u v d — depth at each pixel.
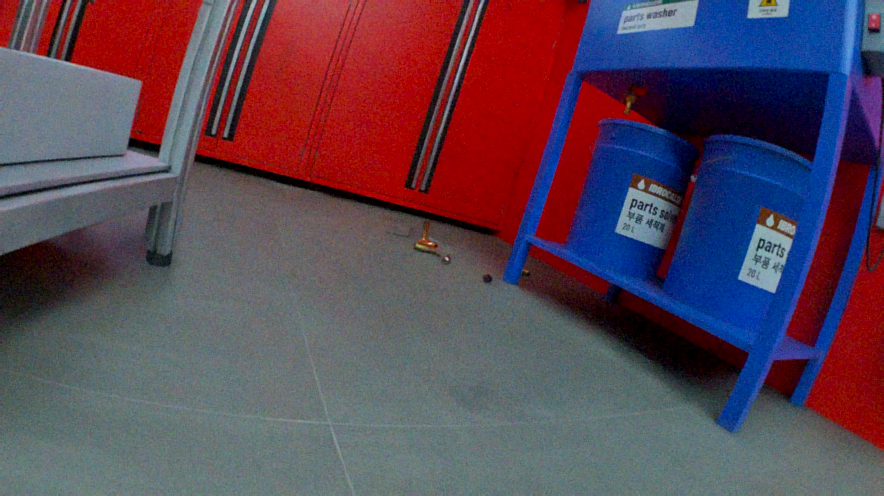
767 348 0.557
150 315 0.422
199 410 0.315
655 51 0.872
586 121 1.781
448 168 1.988
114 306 0.405
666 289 0.882
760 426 0.626
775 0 0.603
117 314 0.393
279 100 1.613
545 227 1.896
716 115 0.982
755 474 0.450
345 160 1.786
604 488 0.377
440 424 0.426
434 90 1.877
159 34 1.344
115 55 1.289
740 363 1.008
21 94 0.257
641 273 1.017
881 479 0.460
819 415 0.759
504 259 1.608
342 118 1.733
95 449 0.222
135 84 0.448
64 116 0.329
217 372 0.378
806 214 0.537
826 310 0.821
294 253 0.849
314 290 0.688
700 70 0.769
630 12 0.956
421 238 1.493
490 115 2.002
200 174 1.349
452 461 0.369
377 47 1.707
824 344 0.766
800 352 0.670
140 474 0.224
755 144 0.711
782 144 0.940
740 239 0.732
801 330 0.872
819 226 0.526
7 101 0.242
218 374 0.375
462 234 1.924
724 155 0.777
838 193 0.835
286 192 1.548
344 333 0.570
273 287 0.640
